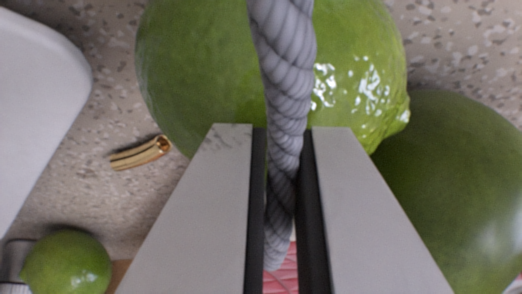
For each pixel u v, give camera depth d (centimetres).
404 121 9.0
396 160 10.9
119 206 24.3
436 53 12.8
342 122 7.5
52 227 28.3
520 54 12.5
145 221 26.2
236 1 7.0
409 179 10.6
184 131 8.0
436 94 12.3
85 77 11.5
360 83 7.3
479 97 14.5
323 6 7.1
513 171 10.1
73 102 12.5
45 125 13.6
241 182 5.4
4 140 14.6
